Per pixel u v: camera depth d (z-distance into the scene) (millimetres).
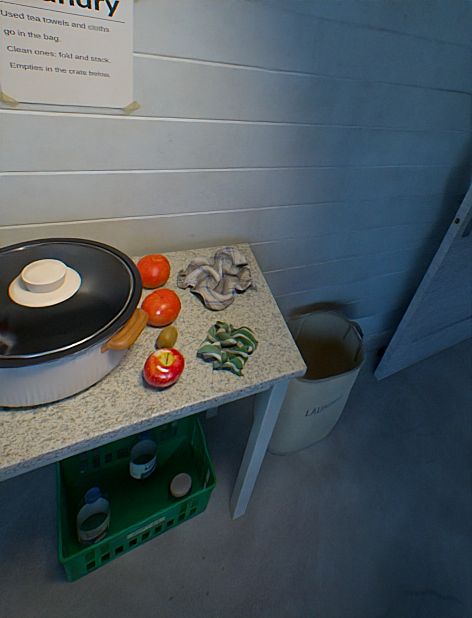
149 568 1302
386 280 1897
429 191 1652
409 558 1519
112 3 787
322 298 1730
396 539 1553
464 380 2241
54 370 725
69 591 1223
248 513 1481
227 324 1012
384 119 1307
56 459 809
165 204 1104
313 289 1664
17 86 794
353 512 1581
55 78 815
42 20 754
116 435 799
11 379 704
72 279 798
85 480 1421
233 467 1581
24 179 899
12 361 675
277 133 1144
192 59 922
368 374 2092
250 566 1372
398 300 2070
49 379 733
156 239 1155
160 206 1100
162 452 1548
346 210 1476
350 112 1225
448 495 1735
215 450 1608
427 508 1671
